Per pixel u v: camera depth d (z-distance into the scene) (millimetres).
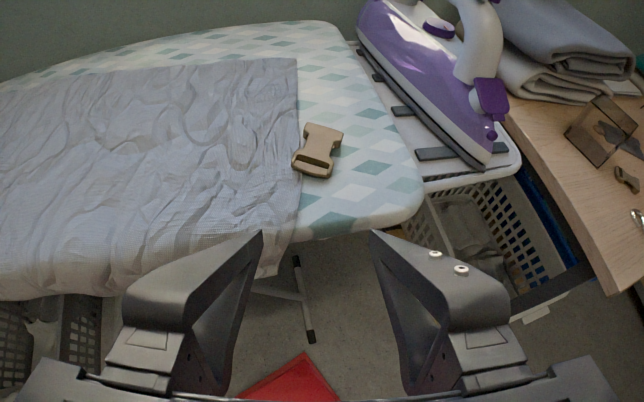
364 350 975
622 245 278
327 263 1153
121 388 55
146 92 298
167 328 68
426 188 275
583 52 338
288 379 232
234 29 389
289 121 276
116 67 333
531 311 666
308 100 299
